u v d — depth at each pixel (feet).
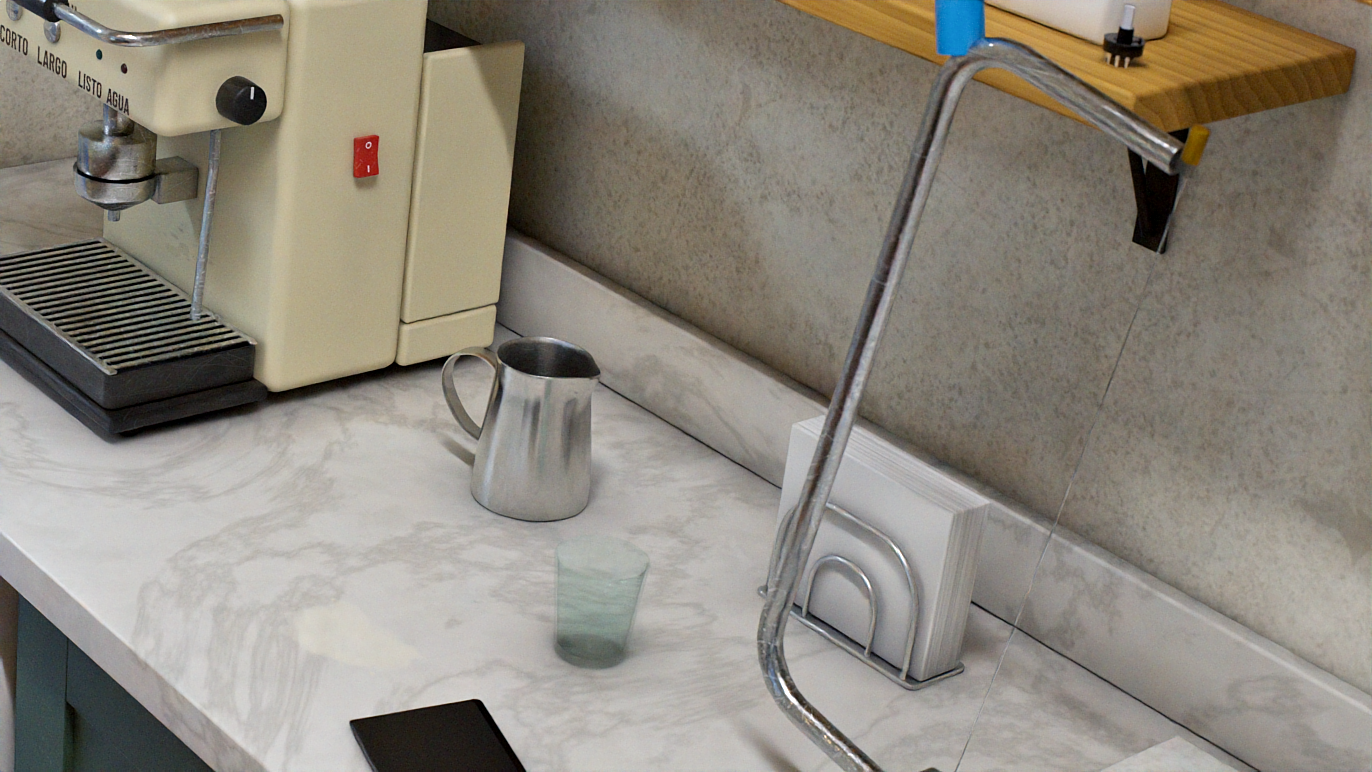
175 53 5.937
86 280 6.727
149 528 5.876
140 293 6.658
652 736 5.175
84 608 5.533
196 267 6.203
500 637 5.513
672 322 6.501
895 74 5.809
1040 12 4.728
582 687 5.339
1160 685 5.323
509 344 6.091
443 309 6.686
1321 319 4.933
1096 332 5.428
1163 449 5.318
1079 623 5.493
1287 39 4.780
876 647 5.490
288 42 6.143
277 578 5.697
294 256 6.342
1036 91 4.564
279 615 5.546
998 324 5.661
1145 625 5.337
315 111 6.223
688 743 5.157
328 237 6.383
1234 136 5.048
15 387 6.524
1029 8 4.749
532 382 5.919
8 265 6.797
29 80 7.935
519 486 5.992
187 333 6.456
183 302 6.621
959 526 5.274
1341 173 4.844
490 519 6.017
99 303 6.593
